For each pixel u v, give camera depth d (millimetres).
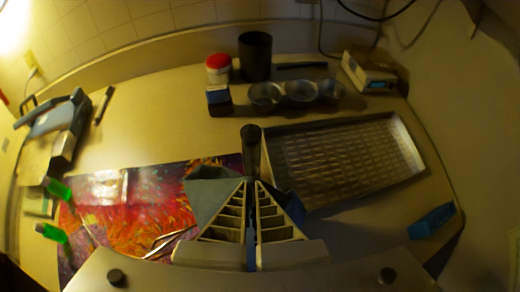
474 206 207
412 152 326
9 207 173
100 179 290
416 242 229
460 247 222
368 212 270
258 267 54
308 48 499
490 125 169
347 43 494
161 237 226
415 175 294
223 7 373
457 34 201
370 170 311
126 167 305
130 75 444
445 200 264
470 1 100
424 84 356
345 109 392
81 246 209
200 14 375
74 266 180
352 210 274
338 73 465
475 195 209
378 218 263
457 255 223
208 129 358
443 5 203
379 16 422
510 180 106
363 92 416
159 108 390
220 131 356
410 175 282
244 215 85
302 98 405
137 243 234
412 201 273
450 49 239
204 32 405
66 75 352
